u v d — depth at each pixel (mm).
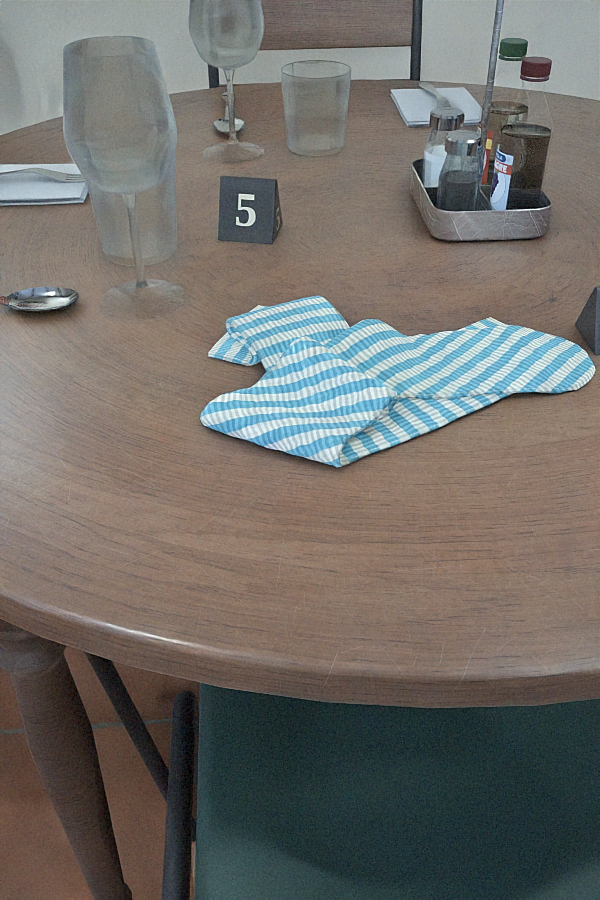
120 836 1116
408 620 437
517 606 444
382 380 597
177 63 1617
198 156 1004
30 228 838
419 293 725
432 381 600
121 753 1213
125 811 1144
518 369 611
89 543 483
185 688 1301
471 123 1092
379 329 632
